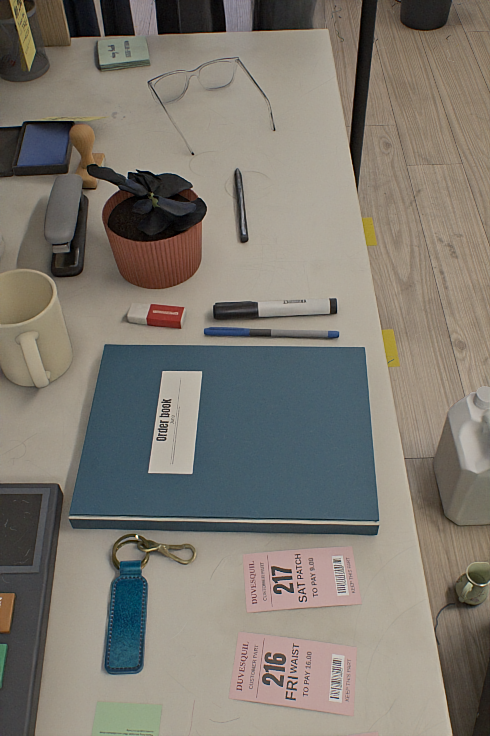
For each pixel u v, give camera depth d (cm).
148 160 103.3
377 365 78.9
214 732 56.5
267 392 74.5
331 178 99.6
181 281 87.3
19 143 104.4
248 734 56.4
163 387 75.2
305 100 111.9
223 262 89.7
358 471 68.4
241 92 113.8
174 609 62.7
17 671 57.2
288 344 81.1
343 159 102.2
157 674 59.4
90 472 69.1
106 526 67.1
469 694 143.4
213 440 71.0
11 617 59.5
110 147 105.5
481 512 161.4
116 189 99.4
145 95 114.0
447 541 163.7
